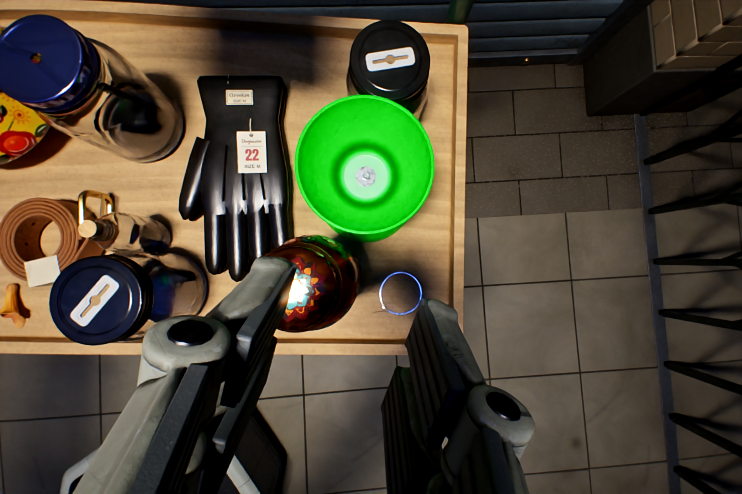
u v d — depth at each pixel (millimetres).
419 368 113
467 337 1224
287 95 445
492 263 1242
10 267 389
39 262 388
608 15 1064
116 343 400
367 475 1185
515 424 82
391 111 329
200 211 425
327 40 451
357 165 361
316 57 450
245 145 406
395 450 115
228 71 443
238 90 412
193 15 422
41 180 425
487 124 1265
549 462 1218
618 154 1285
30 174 425
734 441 1256
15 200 422
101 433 1149
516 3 991
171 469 54
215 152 408
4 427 1133
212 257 407
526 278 1246
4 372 1141
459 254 425
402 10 983
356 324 436
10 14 421
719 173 1302
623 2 1009
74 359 1154
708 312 1274
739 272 1287
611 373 1245
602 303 1256
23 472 1129
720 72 984
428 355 110
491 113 1267
